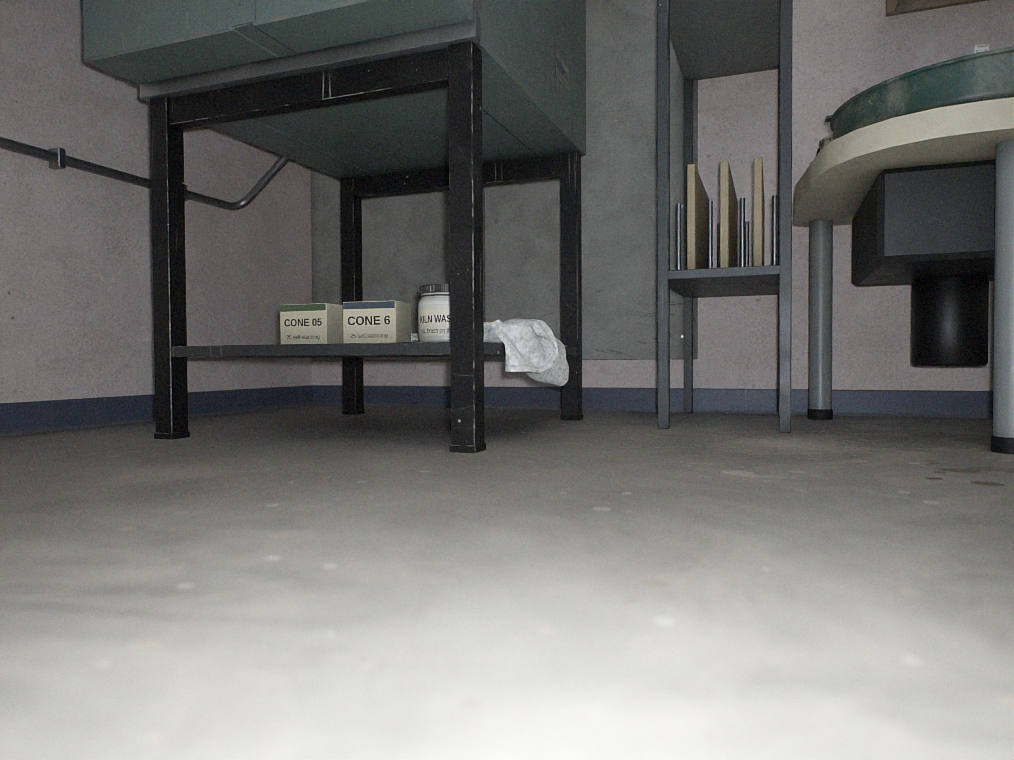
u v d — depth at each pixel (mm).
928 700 288
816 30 1715
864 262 1333
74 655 338
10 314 1366
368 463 963
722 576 454
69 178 1480
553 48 1401
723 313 1808
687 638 354
